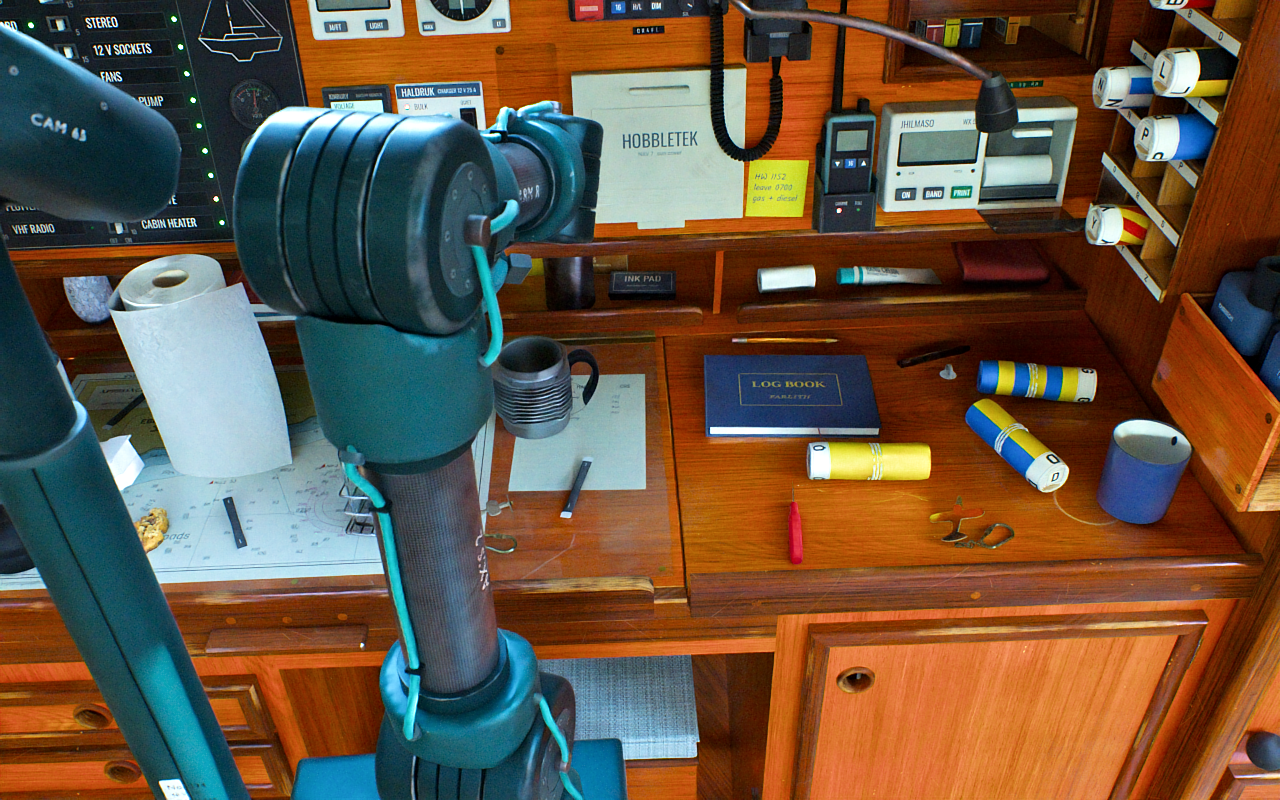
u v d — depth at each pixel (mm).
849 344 1508
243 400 1289
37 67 425
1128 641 1204
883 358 1478
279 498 1296
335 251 505
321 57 1283
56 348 1571
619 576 1140
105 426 1413
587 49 1281
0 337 484
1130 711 1283
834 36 1276
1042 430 1343
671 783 1482
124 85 1295
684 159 1319
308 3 1242
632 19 1253
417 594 670
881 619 1196
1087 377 1356
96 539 555
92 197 471
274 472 1335
